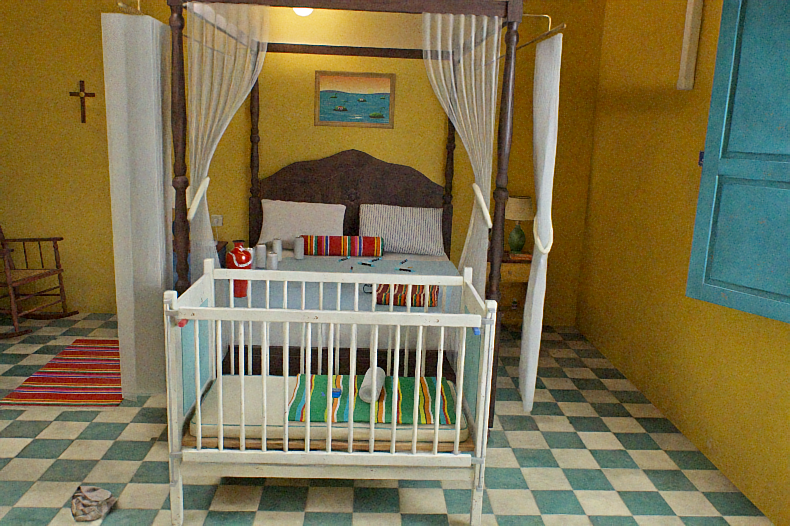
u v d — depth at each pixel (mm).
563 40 5140
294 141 5211
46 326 5026
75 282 5364
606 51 5038
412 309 3543
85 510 2632
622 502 2944
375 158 5177
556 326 5583
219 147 5196
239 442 2614
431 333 3377
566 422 3739
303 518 2732
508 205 5204
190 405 2750
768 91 2599
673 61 3911
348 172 5182
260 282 3989
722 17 2730
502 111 3098
